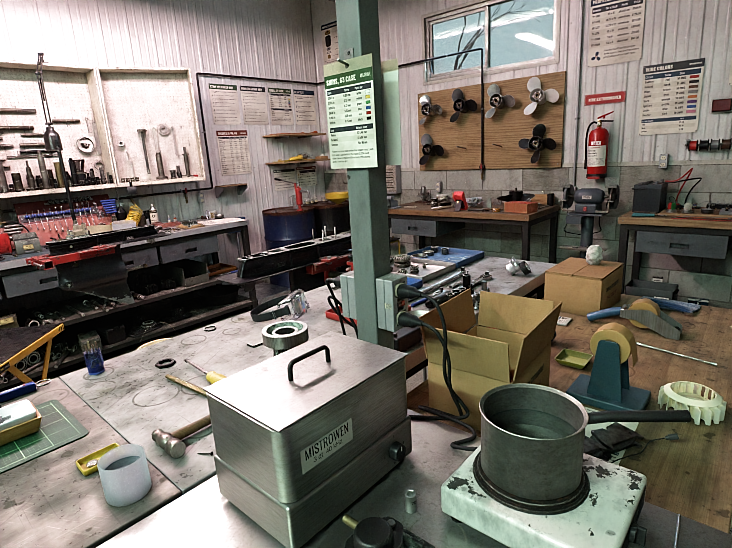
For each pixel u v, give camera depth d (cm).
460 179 460.7
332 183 583.0
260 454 61.1
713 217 293.1
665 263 357.2
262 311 164.2
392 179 504.5
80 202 377.5
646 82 338.0
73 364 348.8
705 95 317.3
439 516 68.0
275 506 61.7
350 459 68.3
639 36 334.1
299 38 533.6
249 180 507.5
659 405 109.5
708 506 78.5
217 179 477.4
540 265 204.1
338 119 91.3
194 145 417.9
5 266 293.3
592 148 358.4
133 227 325.4
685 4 312.9
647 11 328.2
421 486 74.4
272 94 514.5
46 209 359.1
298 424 59.2
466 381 103.6
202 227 394.4
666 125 335.9
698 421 100.7
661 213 314.2
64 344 350.3
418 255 231.5
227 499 74.1
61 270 290.1
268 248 505.0
